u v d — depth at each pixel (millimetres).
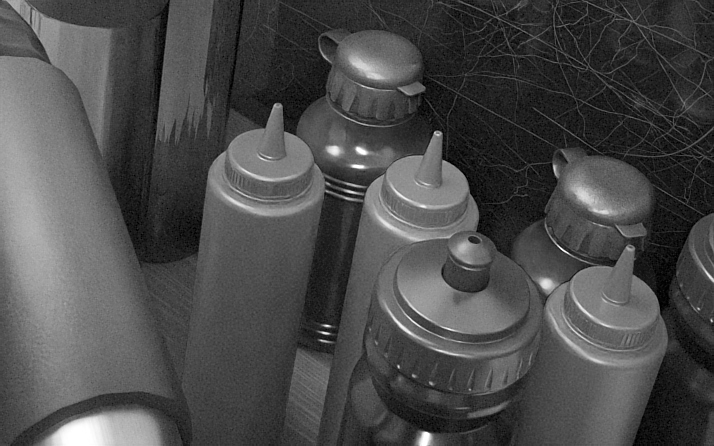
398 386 553
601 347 585
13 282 304
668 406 630
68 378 285
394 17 777
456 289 554
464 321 543
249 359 667
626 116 703
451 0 749
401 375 554
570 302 593
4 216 318
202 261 655
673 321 631
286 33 834
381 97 705
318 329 771
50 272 305
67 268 306
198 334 672
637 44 686
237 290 646
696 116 678
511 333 550
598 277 605
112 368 288
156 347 302
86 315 297
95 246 315
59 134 342
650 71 686
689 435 627
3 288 304
